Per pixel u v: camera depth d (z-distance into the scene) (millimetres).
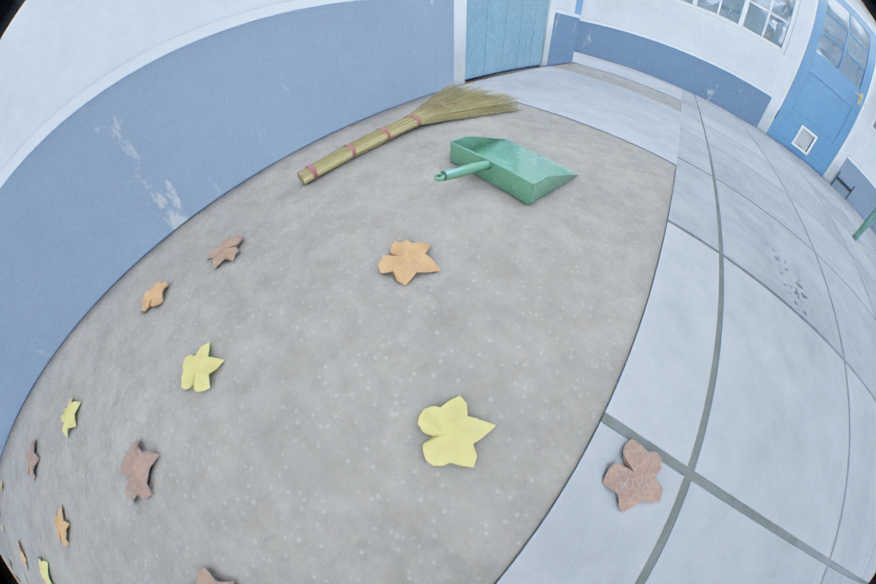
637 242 463
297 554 206
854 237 589
